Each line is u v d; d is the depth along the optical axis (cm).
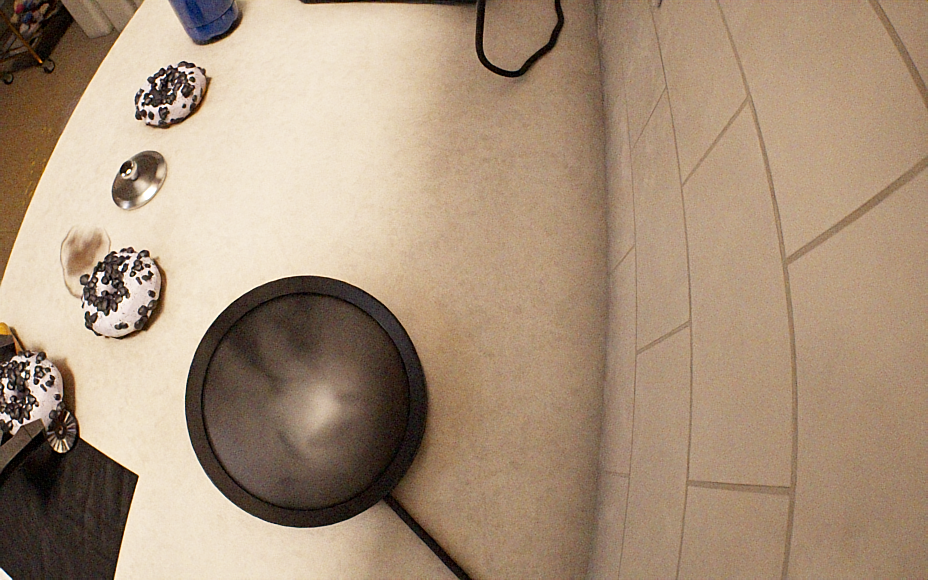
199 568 28.8
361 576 29.3
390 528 30.5
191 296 35.4
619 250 33.7
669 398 22.0
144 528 29.4
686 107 22.4
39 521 28.5
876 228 9.2
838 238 10.8
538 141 40.2
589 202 38.4
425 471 31.8
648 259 27.4
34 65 170.0
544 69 43.1
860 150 9.7
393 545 30.1
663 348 23.7
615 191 36.0
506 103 41.6
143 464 31.0
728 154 17.9
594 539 29.6
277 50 44.0
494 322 35.1
